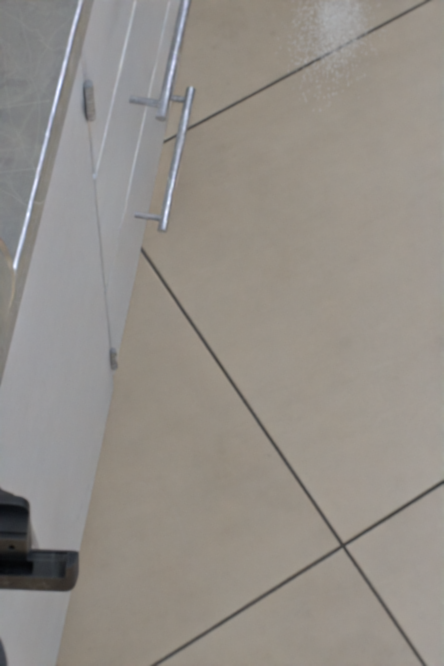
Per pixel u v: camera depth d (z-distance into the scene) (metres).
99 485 1.803
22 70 0.982
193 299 1.906
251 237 1.944
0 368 0.920
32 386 1.120
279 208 1.963
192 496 1.801
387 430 1.844
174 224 1.948
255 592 1.757
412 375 1.874
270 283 1.919
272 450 1.828
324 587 1.762
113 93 1.304
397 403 1.859
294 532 1.788
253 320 1.897
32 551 0.650
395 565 1.776
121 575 1.759
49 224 1.073
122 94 1.369
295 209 1.963
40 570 0.642
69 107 1.075
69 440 1.403
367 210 1.966
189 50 2.056
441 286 1.926
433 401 1.861
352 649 1.734
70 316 1.266
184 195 1.965
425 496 1.812
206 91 2.031
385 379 1.871
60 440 1.337
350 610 1.752
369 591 1.762
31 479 1.196
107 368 1.637
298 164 1.990
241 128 2.009
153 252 1.930
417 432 1.844
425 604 1.758
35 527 1.267
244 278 1.920
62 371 1.274
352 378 1.870
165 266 1.923
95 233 1.341
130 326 1.888
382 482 1.817
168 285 1.913
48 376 1.195
